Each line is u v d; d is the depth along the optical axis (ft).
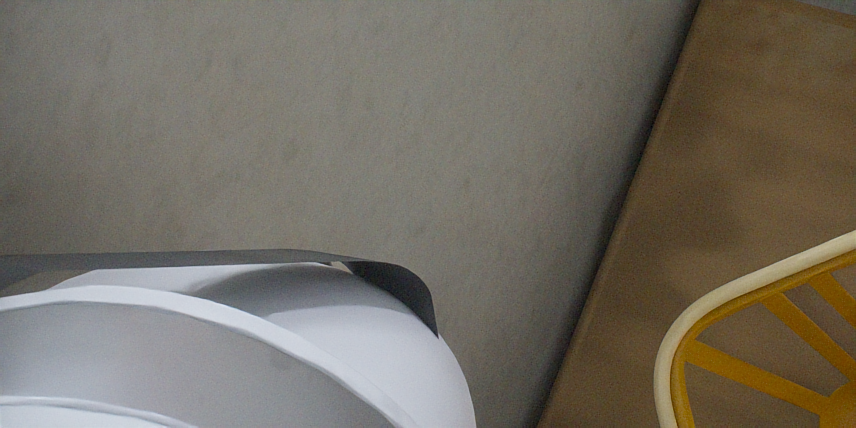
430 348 0.533
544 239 1.142
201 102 0.777
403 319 0.539
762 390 0.946
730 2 1.187
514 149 1.062
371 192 0.932
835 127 1.112
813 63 1.134
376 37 0.886
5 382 0.335
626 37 1.152
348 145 0.896
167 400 0.337
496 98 1.020
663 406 0.847
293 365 0.386
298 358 0.395
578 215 1.177
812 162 1.116
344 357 0.474
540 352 1.197
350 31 0.863
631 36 1.159
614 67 1.151
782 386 0.963
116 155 0.736
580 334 1.193
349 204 0.916
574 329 1.236
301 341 0.403
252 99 0.810
